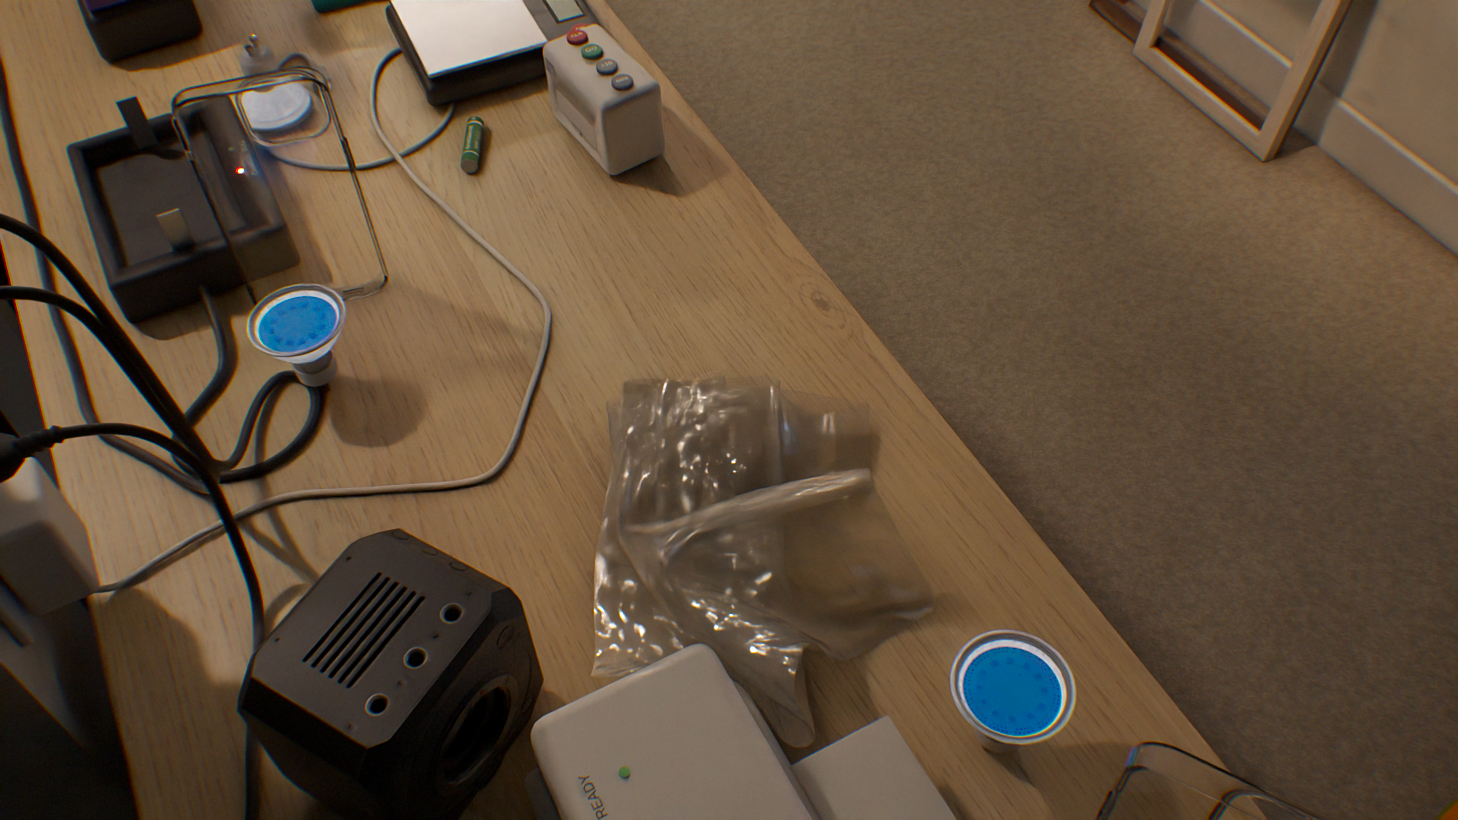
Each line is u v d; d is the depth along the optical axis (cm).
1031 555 62.2
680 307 73.1
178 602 61.9
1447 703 150.5
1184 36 230.0
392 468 66.6
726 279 74.4
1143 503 169.2
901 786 51.7
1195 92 218.1
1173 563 163.3
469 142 81.0
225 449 67.7
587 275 74.9
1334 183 206.4
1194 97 218.6
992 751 56.1
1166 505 168.9
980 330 188.9
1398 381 180.7
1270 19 212.3
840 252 199.8
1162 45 225.2
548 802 51.7
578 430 67.8
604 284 74.4
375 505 65.2
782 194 208.5
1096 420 177.9
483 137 83.0
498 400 69.2
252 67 81.0
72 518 58.7
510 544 63.5
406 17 86.7
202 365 71.4
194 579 62.7
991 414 179.1
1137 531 166.5
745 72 228.7
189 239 72.3
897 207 205.8
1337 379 181.3
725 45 233.8
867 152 214.3
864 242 201.0
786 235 76.5
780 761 52.6
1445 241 196.3
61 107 86.1
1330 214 202.0
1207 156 211.3
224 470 62.5
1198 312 189.9
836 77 227.1
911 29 235.2
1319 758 146.8
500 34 85.3
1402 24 190.0
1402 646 155.2
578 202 78.8
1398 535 165.0
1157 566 163.1
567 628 60.5
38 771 59.1
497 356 71.2
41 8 93.4
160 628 61.1
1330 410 177.9
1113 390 181.2
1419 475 170.7
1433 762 146.1
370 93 85.6
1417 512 167.1
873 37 234.0
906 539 63.0
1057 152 213.0
